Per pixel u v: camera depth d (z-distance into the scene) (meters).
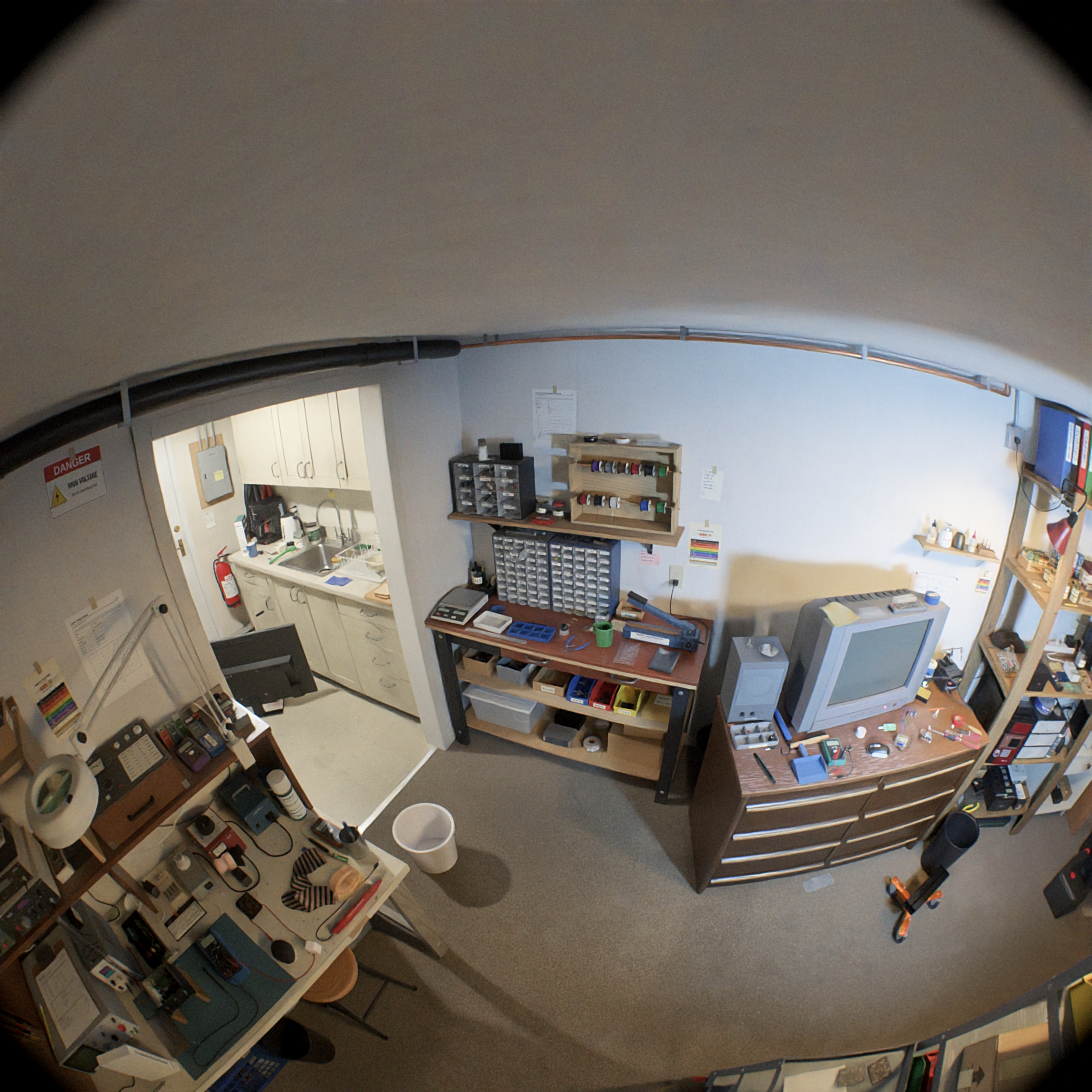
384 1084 0.704
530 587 2.287
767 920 1.385
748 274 0.519
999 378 0.948
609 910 1.571
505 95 0.125
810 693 1.355
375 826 1.986
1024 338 0.329
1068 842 0.796
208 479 3.034
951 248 0.193
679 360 1.719
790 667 1.720
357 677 2.765
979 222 0.125
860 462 1.550
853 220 0.226
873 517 1.602
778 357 1.542
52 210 0.051
